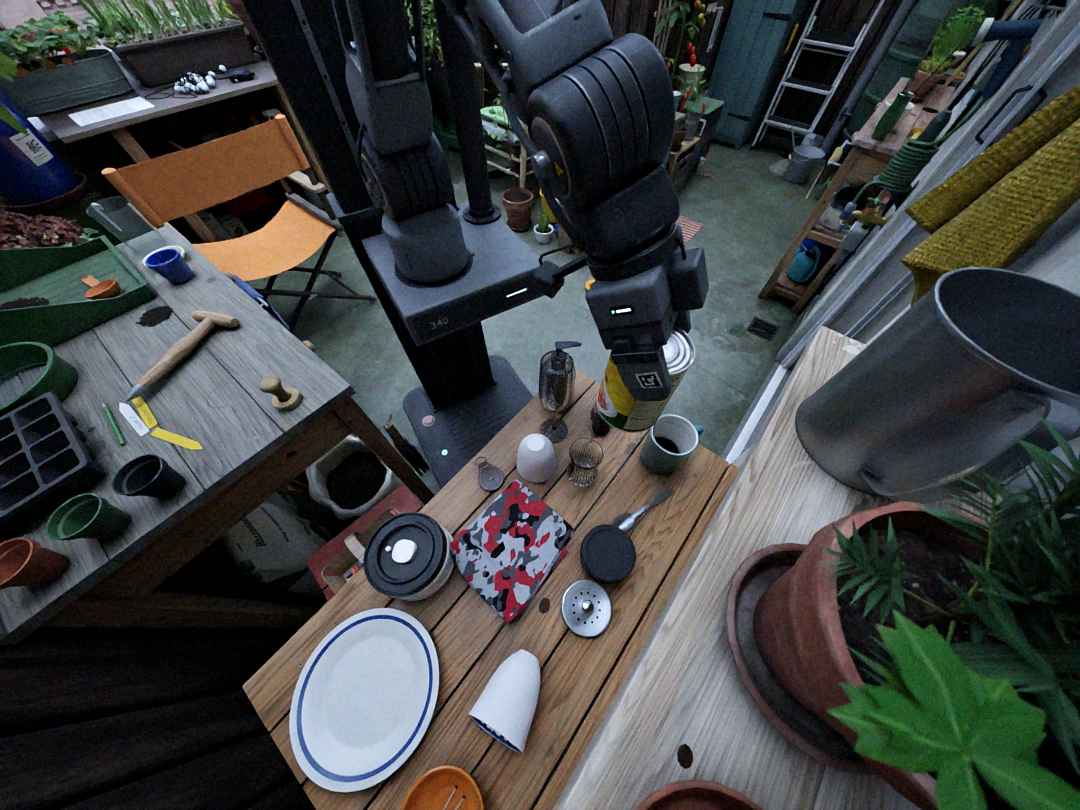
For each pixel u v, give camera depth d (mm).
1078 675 149
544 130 197
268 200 2217
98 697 514
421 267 626
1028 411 191
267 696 480
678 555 586
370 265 797
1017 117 883
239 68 1900
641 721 219
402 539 530
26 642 496
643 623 531
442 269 640
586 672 497
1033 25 812
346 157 636
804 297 1903
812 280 1976
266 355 739
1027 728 67
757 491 302
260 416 657
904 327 237
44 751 419
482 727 451
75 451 559
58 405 608
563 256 2261
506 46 196
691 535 602
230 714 662
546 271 330
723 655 238
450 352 1135
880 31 2453
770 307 2011
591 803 200
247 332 775
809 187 2797
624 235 228
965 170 360
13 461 555
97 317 777
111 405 668
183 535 607
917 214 402
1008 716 69
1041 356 241
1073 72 801
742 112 2958
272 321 795
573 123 184
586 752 221
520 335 1874
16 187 1440
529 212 2334
